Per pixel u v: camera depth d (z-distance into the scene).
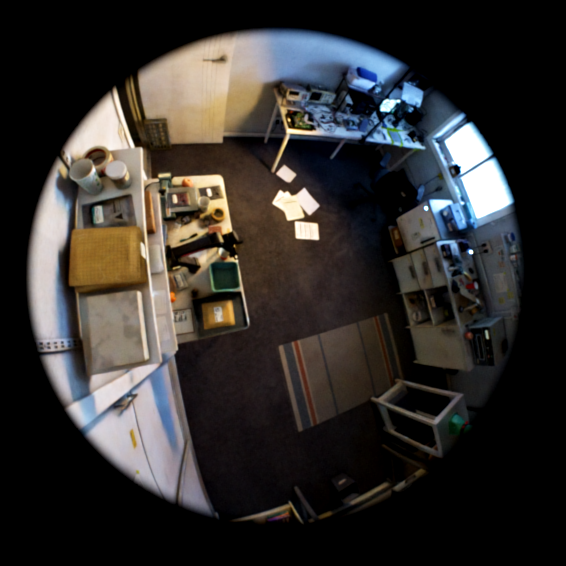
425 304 2.801
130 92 1.633
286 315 2.350
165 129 2.150
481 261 2.211
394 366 2.595
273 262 2.434
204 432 1.896
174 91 1.752
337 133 2.135
